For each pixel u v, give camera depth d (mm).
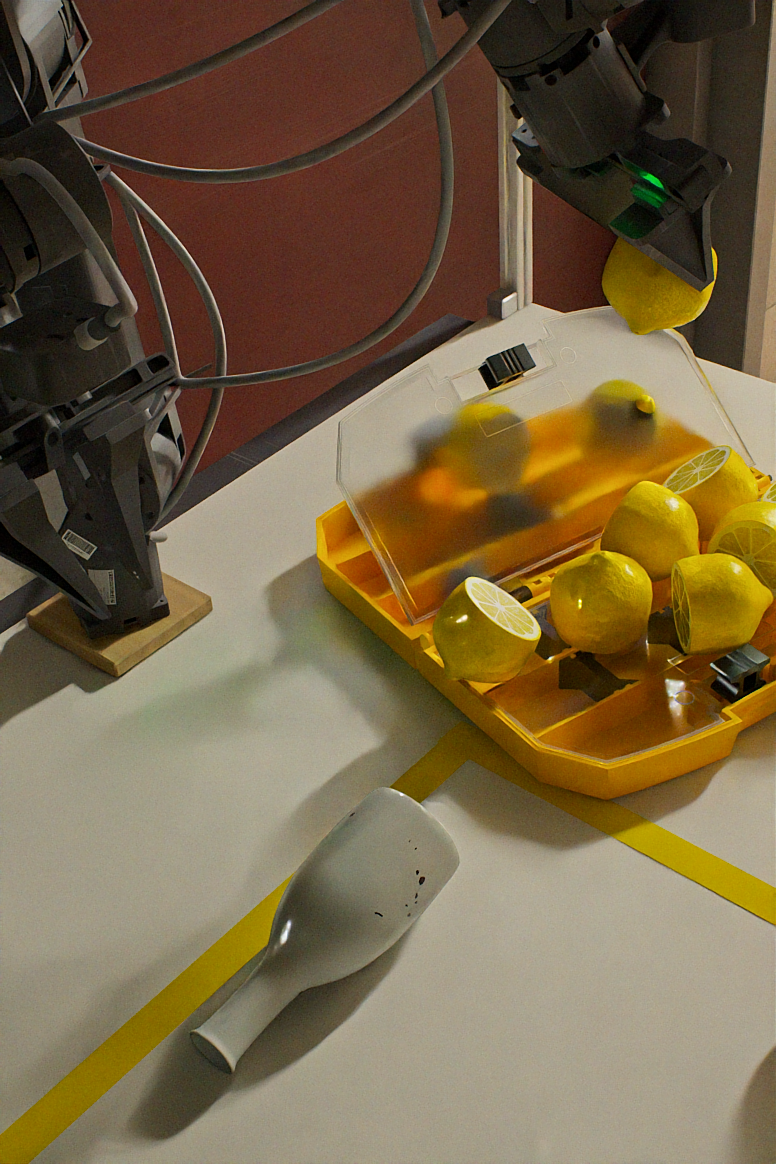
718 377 1285
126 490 795
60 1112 783
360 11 1506
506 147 1308
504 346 1340
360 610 1057
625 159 826
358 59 1528
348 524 1133
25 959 859
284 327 1590
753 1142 752
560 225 1883
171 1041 813
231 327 1534
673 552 1003
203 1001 832
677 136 1924
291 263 1563
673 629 1019
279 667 1036
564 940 851
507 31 783
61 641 1057
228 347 1541
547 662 986
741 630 944
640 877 883
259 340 1569
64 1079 798
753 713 962
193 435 1549
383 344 1717
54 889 897
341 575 1060
